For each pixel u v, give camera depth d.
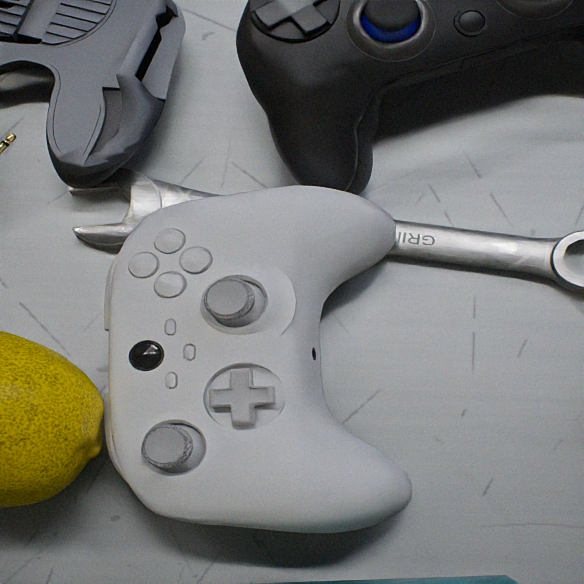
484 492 0.550
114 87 0.565
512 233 0.578
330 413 0.530
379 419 0.558
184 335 0.521
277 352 0.514
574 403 0.559
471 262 0.567
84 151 0.557
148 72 0.567
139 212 0.574
